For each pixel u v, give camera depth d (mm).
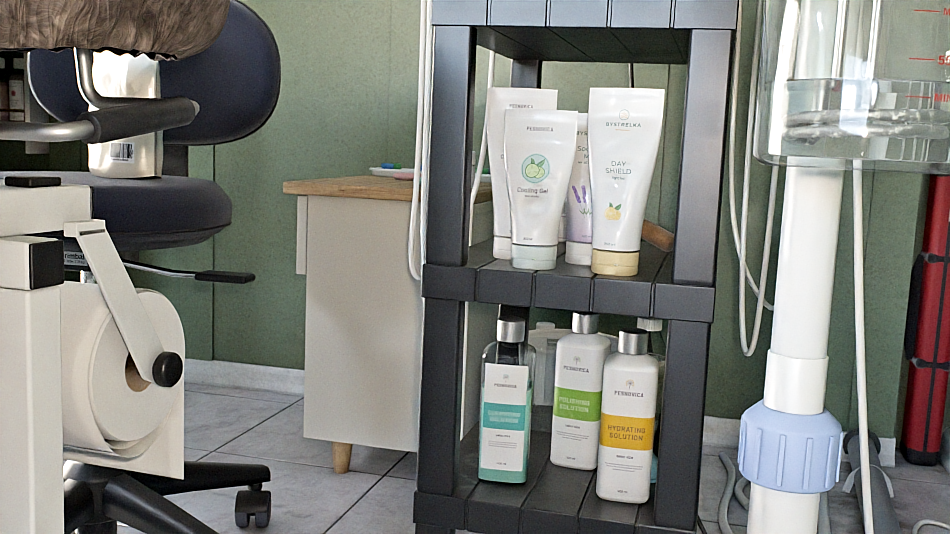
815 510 644
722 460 1742
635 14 892
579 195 1022
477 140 1922
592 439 1094
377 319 1513
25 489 590
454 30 941
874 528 1351
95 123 510
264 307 2093
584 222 1018
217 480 1323
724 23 873
